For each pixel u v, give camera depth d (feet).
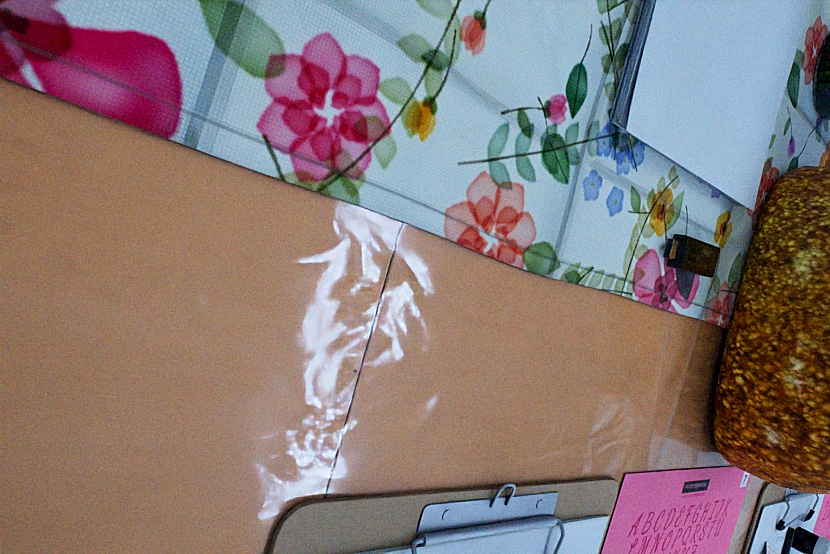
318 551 0.712
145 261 0.524
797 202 1.265
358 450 0.733
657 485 1.320
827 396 1.181
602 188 0.939
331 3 0.579
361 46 0.610
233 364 0.599
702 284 1.244
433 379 0.791
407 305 0.733
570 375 1.004
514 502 0.955
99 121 0.478
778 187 1.328
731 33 1.050
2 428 0.480
